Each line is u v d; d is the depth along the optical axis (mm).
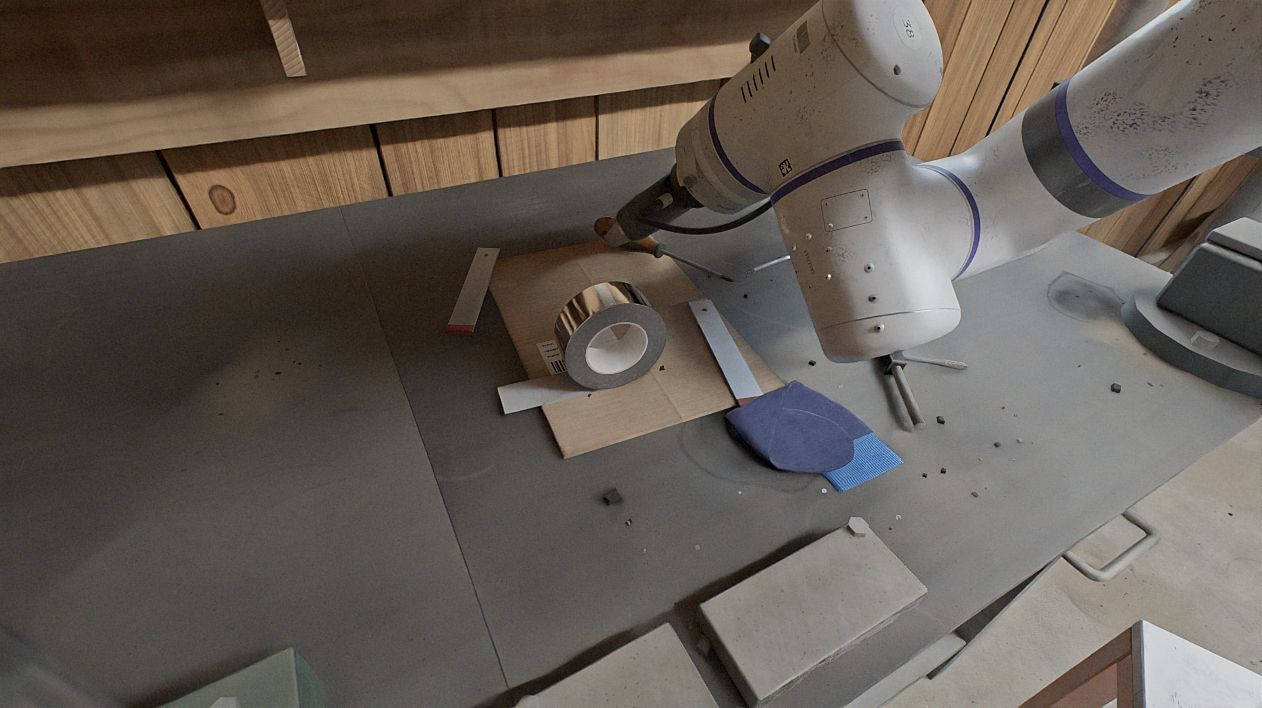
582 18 732
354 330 557
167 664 331
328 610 356
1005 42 1264
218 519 400
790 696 330
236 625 348
